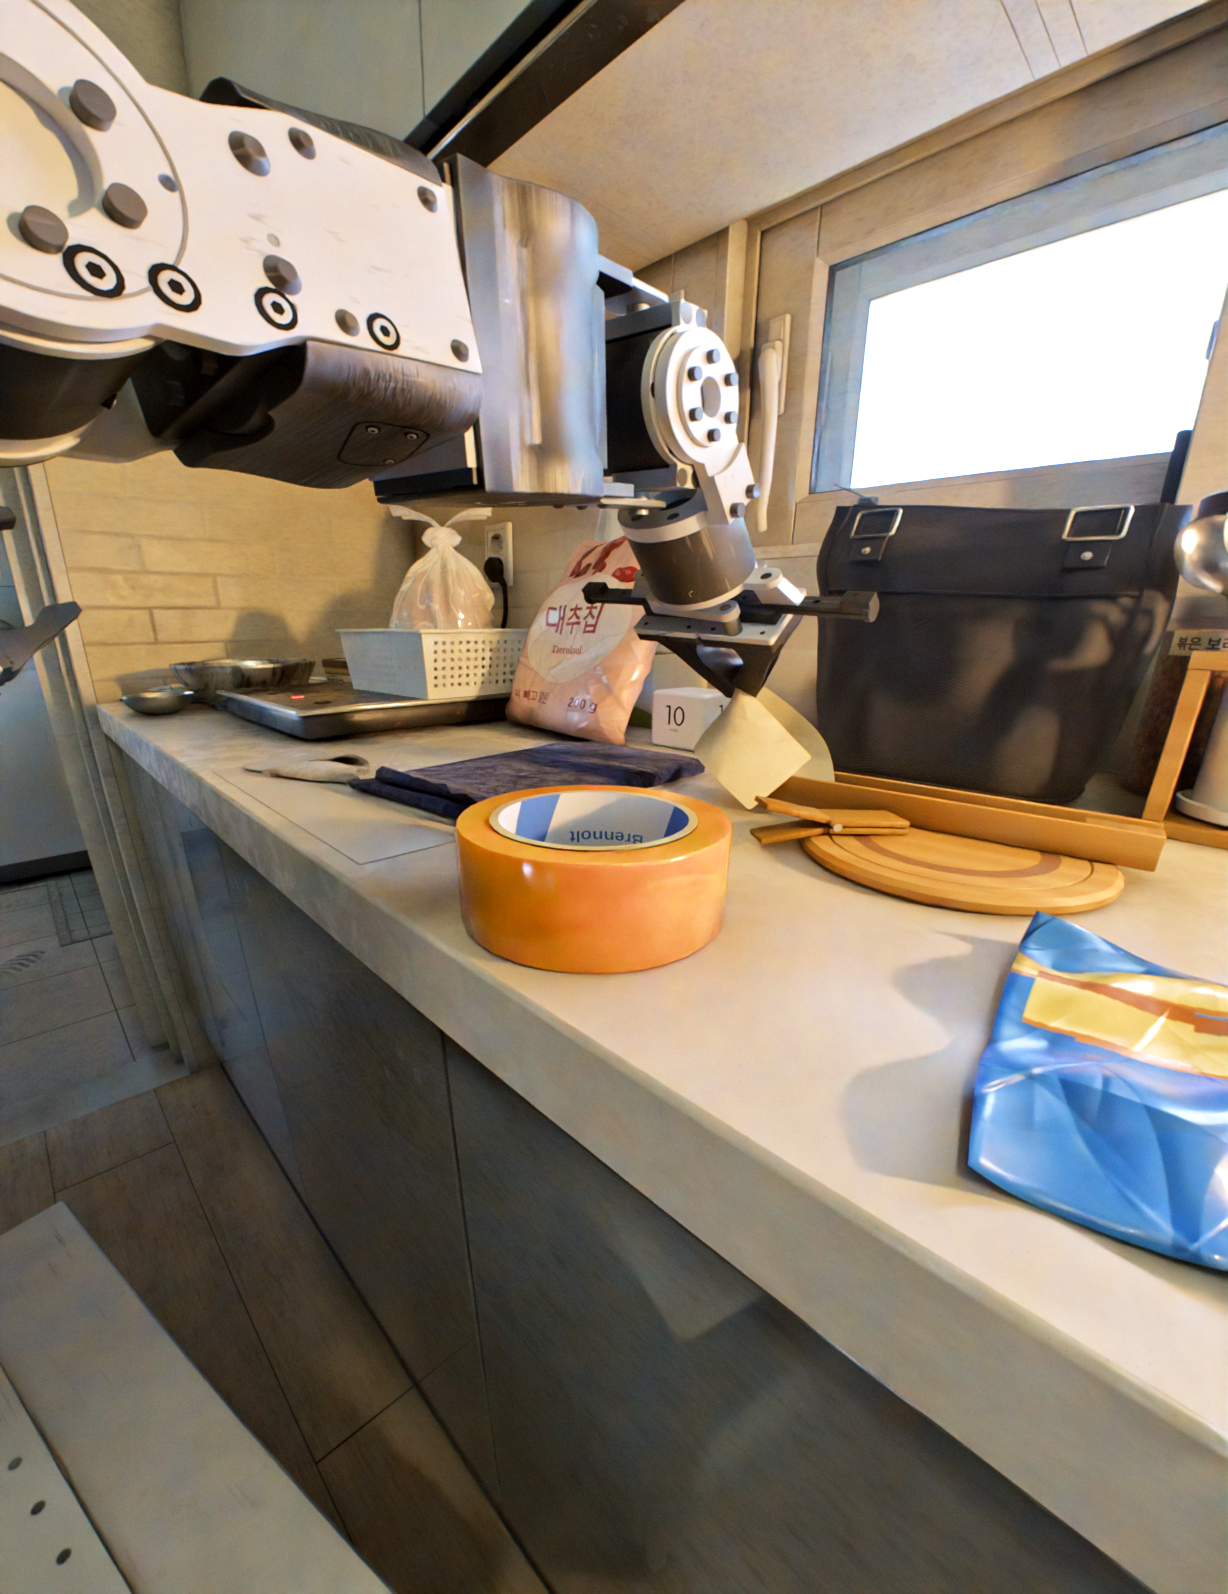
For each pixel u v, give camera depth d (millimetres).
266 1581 291
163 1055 1305
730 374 238
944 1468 150
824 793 390
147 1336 405
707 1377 219
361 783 442
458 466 177
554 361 180
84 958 1690
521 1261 316
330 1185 638
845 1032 190
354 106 574
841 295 760
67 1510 307
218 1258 876
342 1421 685
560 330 178
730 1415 214
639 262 736
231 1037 885
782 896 288
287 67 642
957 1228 124
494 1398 422
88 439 147
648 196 614
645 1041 185
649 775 470
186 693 888
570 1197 258
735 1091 165
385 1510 608
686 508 280
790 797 405
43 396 110
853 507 498
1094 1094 145
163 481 973
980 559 426
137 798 1009
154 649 1031
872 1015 198
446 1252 406
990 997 207
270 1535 309
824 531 754
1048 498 587
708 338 229
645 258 727
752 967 227
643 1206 220
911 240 620
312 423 143
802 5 404
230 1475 333
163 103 93
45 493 880
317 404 133
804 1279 143
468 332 144
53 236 84
